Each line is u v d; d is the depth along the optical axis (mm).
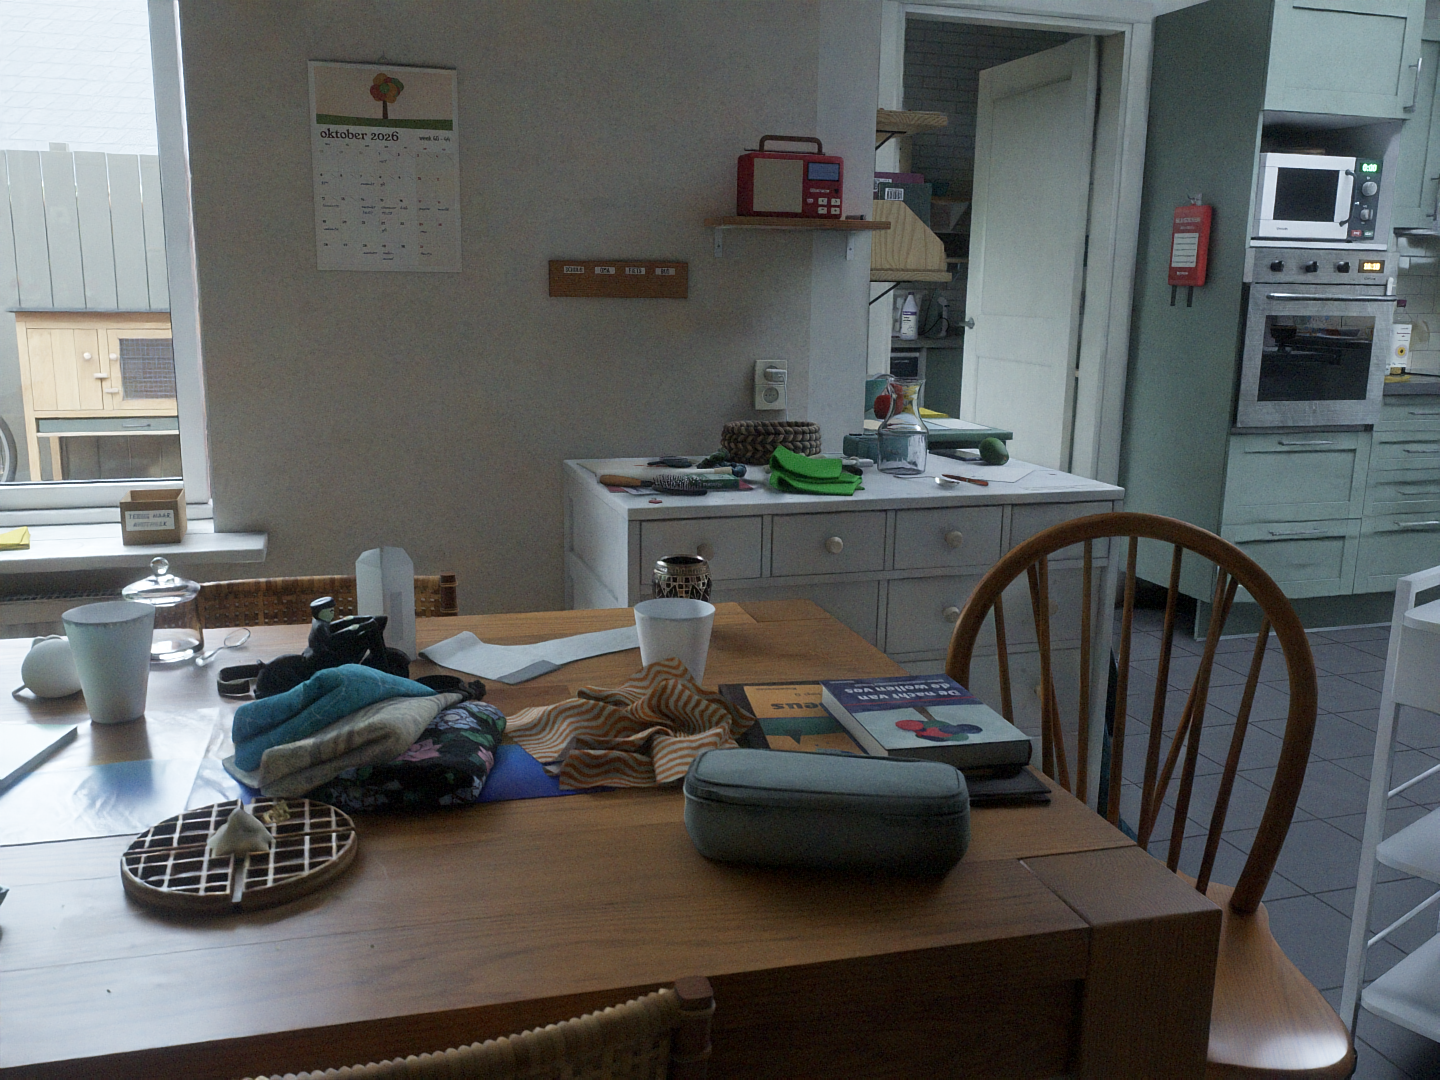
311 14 2538
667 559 1681
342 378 2698
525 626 1695
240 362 2630
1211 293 4267
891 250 3083
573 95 2723
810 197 2806
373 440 2744
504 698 1401
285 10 2522
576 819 1095
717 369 2947
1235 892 1586
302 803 1079
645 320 2872
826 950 887
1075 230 4738
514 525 2877
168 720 1315
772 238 2923
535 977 847
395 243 2671
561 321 2814
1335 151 4465
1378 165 4210
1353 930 1919
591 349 2848
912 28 7053
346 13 2557
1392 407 4403
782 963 870
